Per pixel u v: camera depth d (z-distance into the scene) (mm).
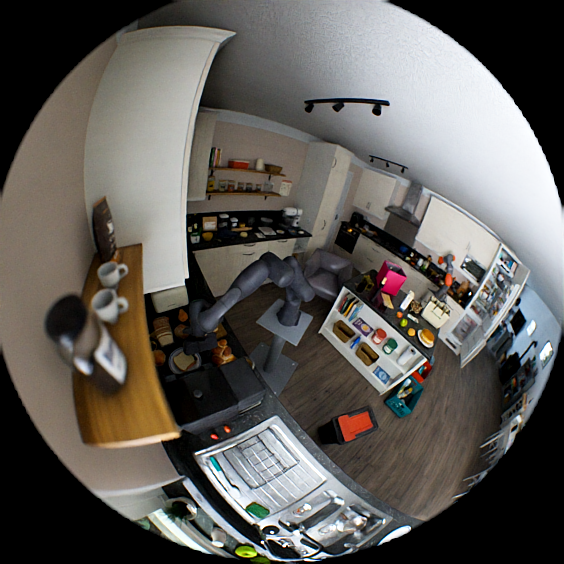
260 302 2738
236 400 526
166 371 792
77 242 269
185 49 179
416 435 1139
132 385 188
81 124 131
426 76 209
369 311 1963
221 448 540
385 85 450
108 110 189
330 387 1780
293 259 958
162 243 576
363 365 1903
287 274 850
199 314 745
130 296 332
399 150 1479
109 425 110
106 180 326
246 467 484
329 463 532
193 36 142
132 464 125
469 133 352
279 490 391
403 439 1137
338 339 2204
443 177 1432
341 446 1171
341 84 621
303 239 3154
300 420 1412
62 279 184
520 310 1956
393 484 621
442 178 1497
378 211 3720
